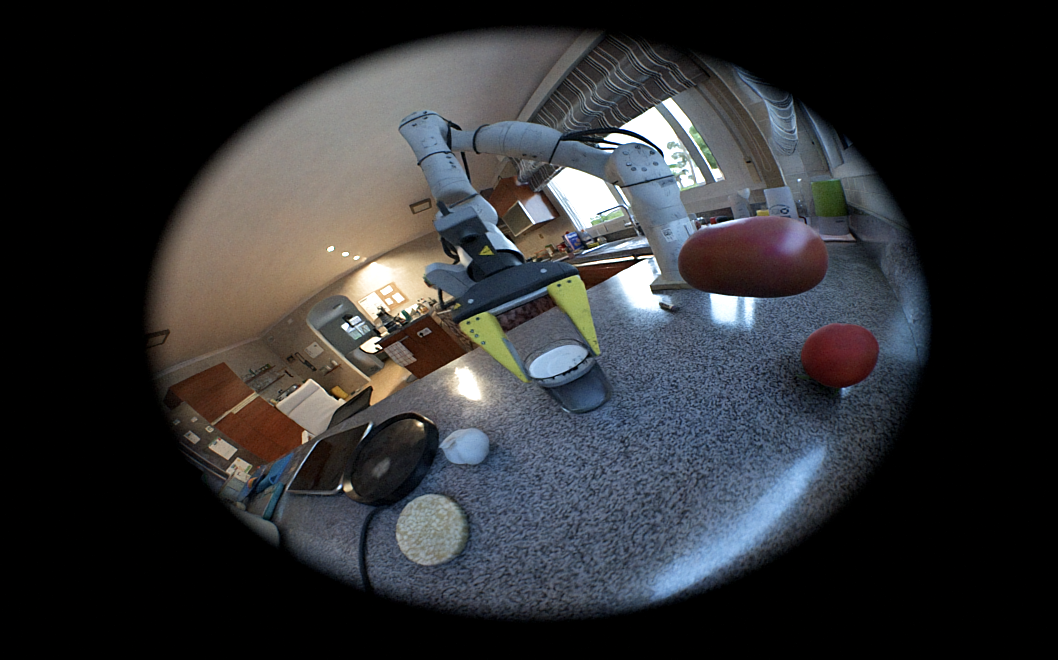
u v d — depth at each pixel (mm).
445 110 604
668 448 111
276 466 211
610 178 281
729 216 750
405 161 1042
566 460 138
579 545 59
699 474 80
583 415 181
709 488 67
